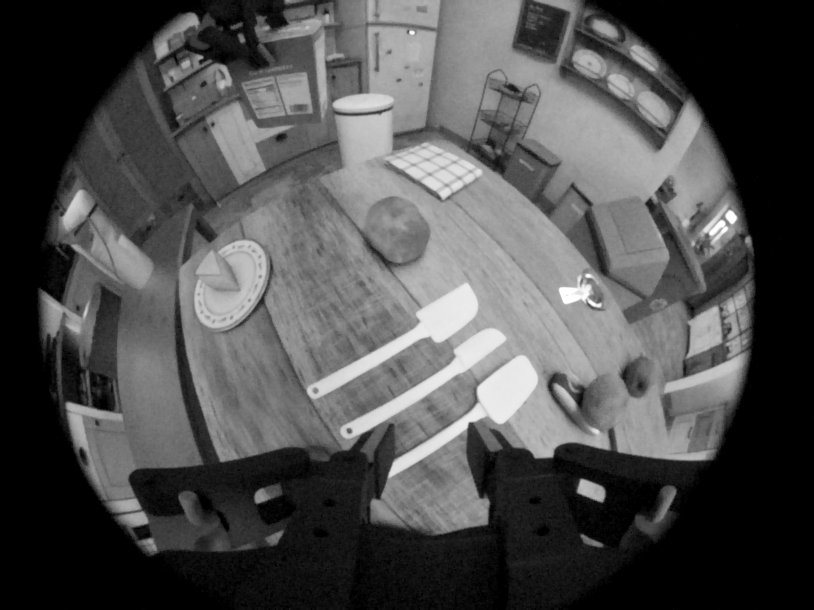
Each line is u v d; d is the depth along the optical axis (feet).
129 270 0.751
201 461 0.571
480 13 1.724
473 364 0.798
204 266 0.767
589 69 1.217
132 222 2.544
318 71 0.437
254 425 0.688
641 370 0.620
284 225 1.109
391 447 0.276
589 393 0.602
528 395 0.728
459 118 5.536
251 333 0.853
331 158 5.482
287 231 1.090
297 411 0.735
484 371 0.827
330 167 5.265
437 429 0.730
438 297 0.956
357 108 2.585
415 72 4.031
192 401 0.764
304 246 1.048
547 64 2.036
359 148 3.351
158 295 0.923
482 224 1.151
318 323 0.888
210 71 1.851
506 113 4.123
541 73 2.376
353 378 0.787
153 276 0.983
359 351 0.848
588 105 2.088
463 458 0.678
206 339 0.820
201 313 0.828
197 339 0.814
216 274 0.748
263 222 1.123
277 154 4.670
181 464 0.522
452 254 1.054
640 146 1.595
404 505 0.590
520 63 2.540
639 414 0.655
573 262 1.089
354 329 0.884
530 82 2.821
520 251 1.088
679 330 3.513
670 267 1.664
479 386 0.744
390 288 0.965
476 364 0.839
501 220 1.178
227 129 3.075
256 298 0.871
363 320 0.901
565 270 1.057
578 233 2.338
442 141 1.571
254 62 0.268
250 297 0.877
